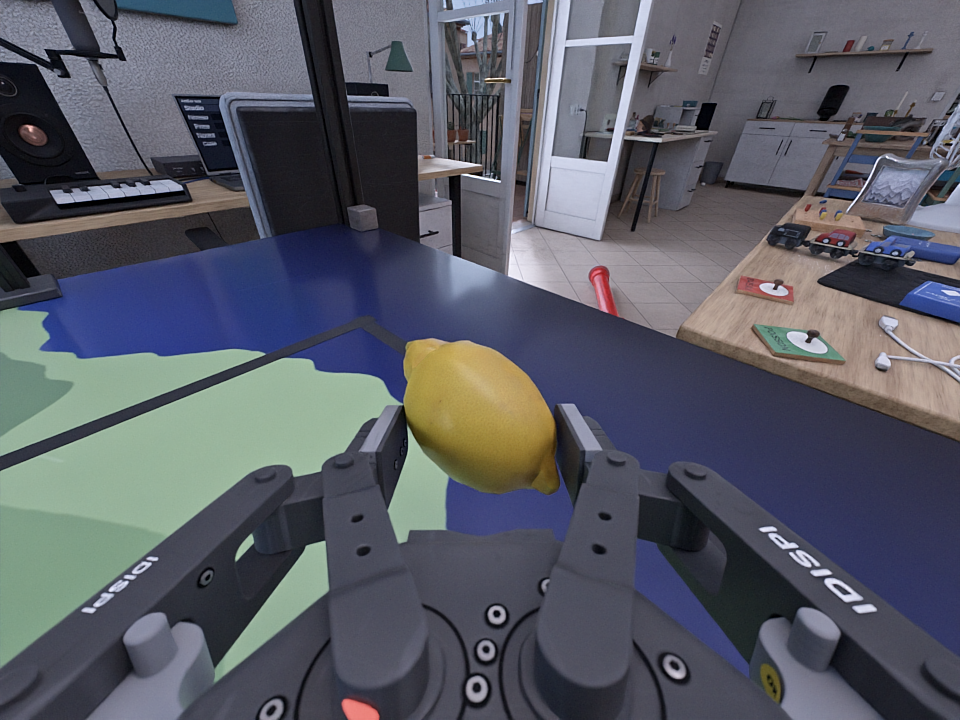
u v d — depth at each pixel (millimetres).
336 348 353
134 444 252
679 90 4487
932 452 263
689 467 93
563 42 2647
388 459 116
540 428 121
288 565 94
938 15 3846
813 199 1157
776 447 263
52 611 171
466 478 121
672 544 94
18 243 1229
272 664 52
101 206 833
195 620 68
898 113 4271
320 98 577
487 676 50
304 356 341
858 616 57
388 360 339
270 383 308
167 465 238
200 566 68
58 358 330
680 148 3815
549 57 2786
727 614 77
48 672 50
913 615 178
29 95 901
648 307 2142
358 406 288
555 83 2801
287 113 701
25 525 204
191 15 1279
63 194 813
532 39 4201
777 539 72
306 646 54
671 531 93
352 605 51
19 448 247
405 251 579
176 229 1513
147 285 456
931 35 3920
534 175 3354
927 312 513
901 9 3976
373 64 1807
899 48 4085
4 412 274
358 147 824
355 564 61
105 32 1182
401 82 1944
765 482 238
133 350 342
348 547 65
